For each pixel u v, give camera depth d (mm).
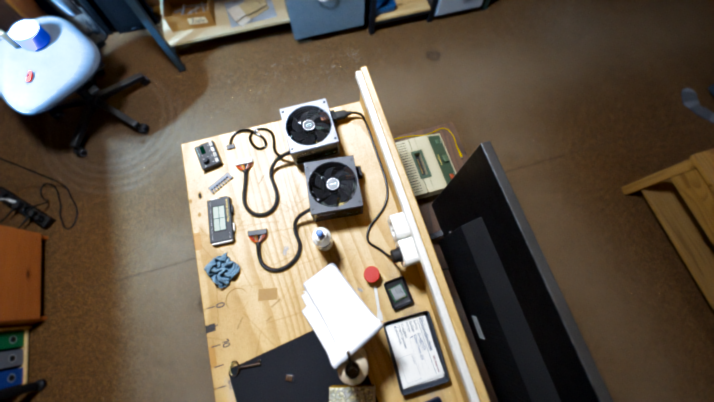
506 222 742
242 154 973
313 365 790
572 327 632
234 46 2157
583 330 1624
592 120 2025
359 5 1993
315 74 2097
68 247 1708
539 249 680
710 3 2369
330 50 2162
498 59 2165
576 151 1951
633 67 2165
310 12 1938
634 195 1866
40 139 1908
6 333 1465
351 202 841
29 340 1561
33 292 1538
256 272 862
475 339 1056
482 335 982
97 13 2056
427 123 1994
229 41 2170
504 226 755
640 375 1563
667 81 2133
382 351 806
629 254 1754
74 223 1744
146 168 1861
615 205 1844
